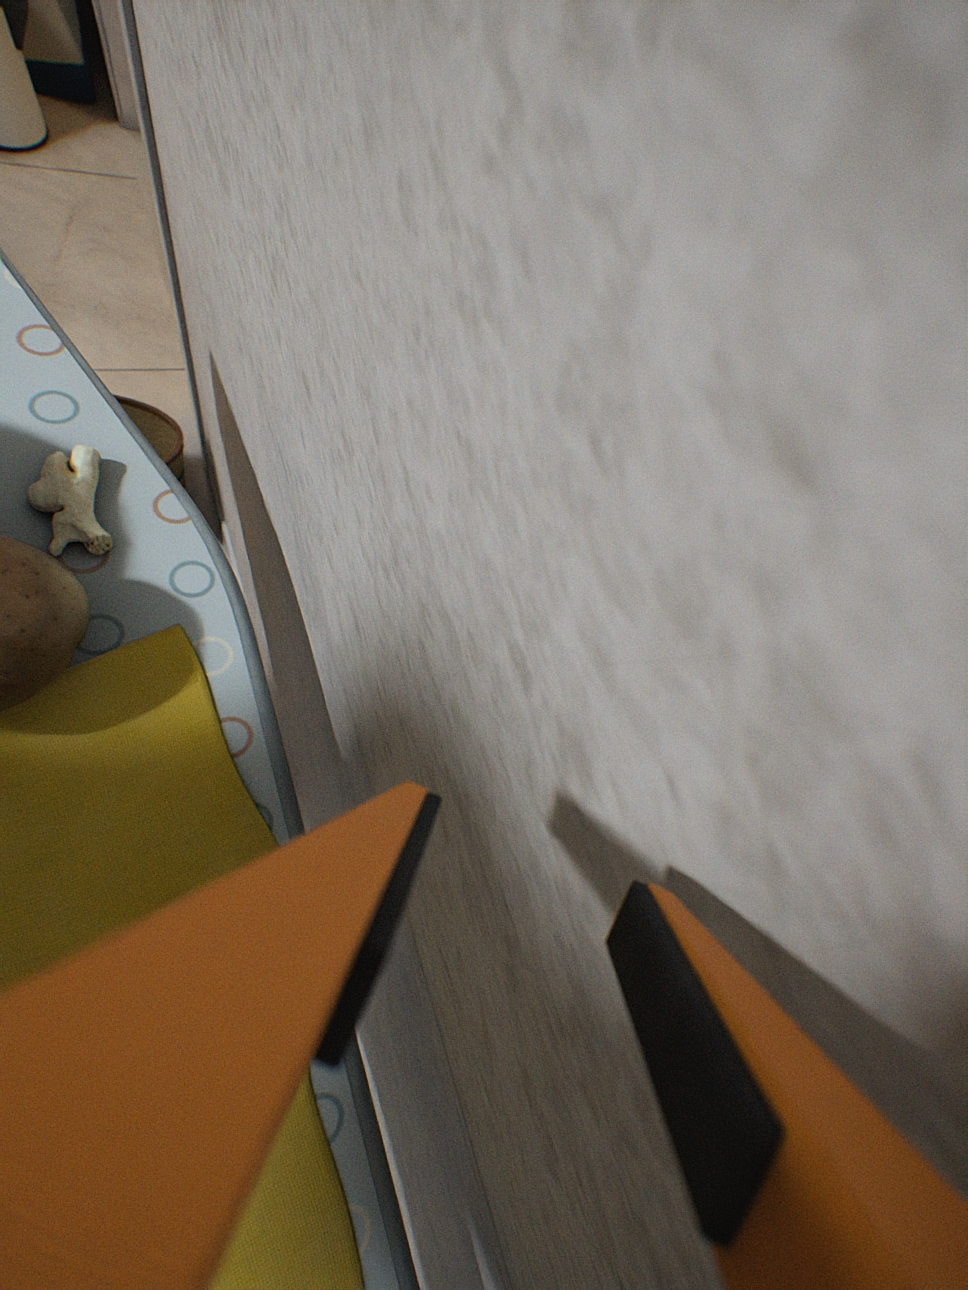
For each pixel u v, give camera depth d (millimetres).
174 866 279
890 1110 57
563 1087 137
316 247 171
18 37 1175
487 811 143
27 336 335
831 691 53
